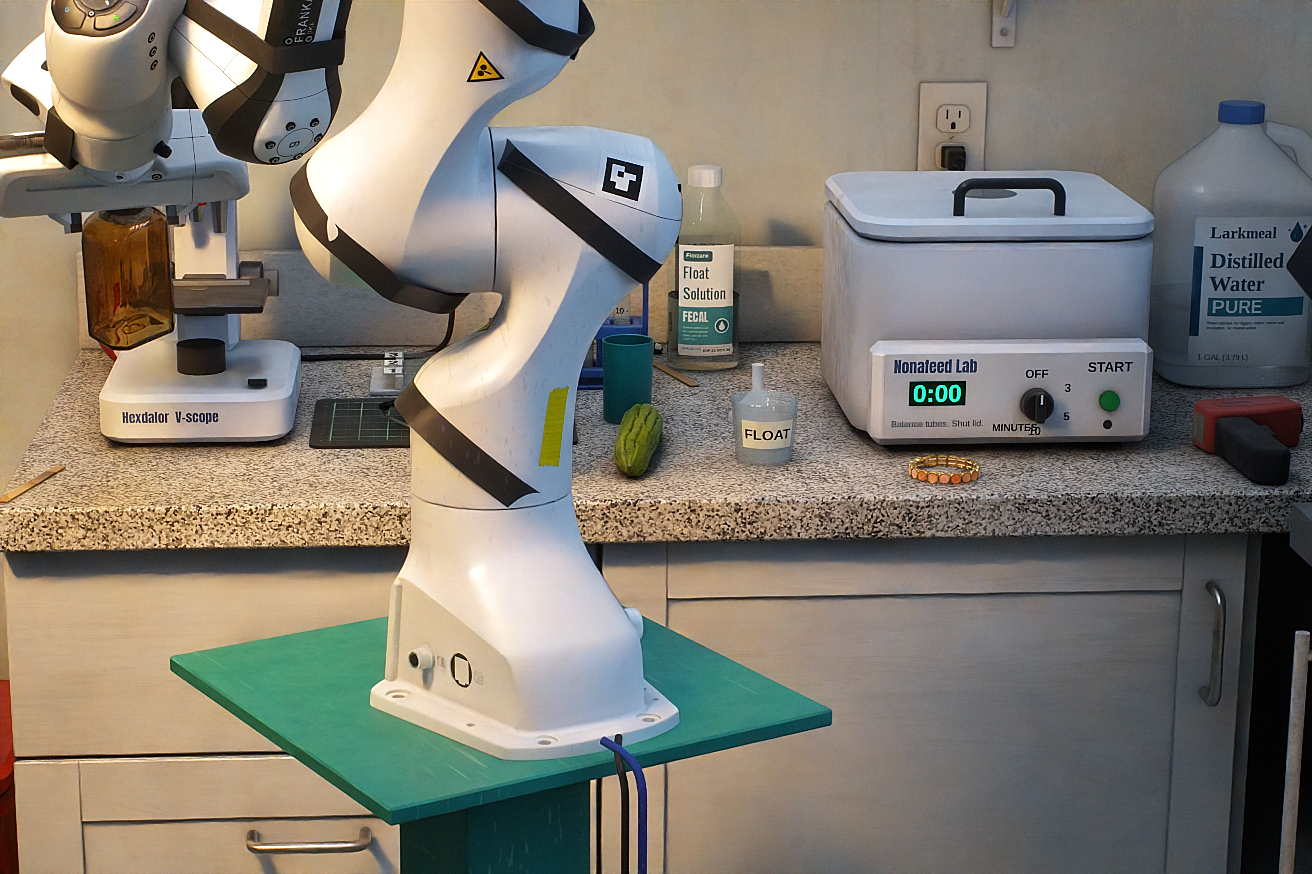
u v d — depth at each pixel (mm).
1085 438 2472
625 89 2860
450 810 1743
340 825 2406
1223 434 2443
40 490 2337
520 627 1827
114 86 2008
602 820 2419
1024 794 2447
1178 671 2424
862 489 2358
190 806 2387
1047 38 2880
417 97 1772
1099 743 2440
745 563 2369
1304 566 2815
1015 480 2389
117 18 1966
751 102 2874
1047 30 2878
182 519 2296
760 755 2418
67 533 2291
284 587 2348
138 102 2038
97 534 2294
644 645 2023
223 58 2004
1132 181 2926
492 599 1841
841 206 2550
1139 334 2489
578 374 1879
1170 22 2886
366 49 2830
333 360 2811
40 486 2349
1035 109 2898
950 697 2418
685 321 2756
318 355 2807
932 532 2348
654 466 2425
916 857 2454
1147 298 2491
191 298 2486
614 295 1853
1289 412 2488
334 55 1979
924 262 2448
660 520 2327
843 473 2407
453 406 1843
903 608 2394
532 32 1728
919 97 2884
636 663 1856
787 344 2897
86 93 2015
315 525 2306
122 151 2086
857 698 2412
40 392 2894
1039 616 2405
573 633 1833
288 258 2842
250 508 2298
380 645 2019
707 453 2469
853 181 2634
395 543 2315
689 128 2876
